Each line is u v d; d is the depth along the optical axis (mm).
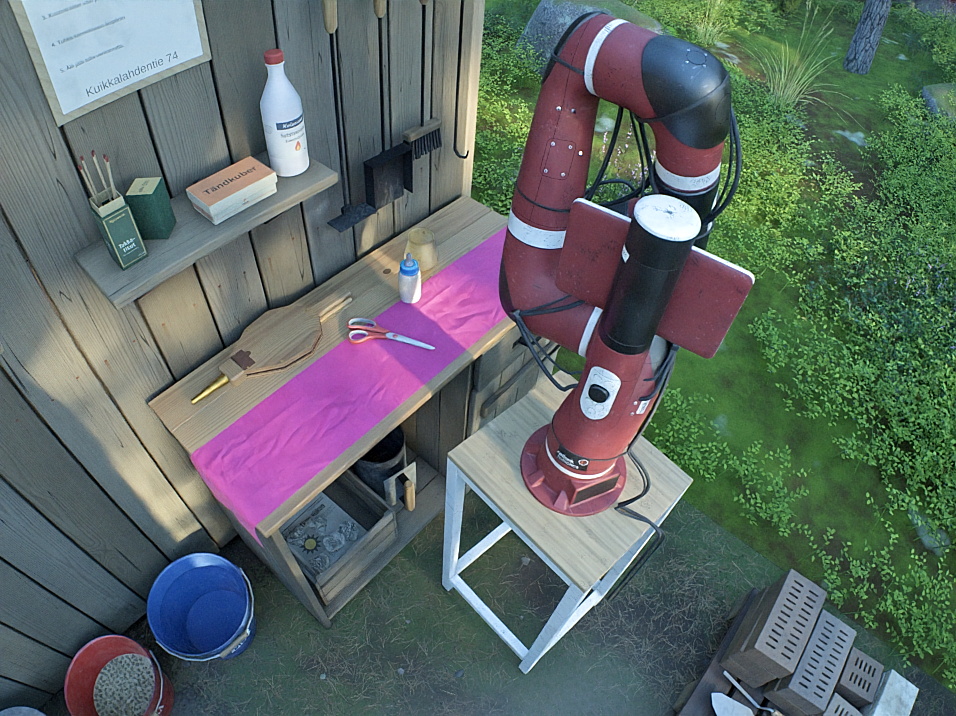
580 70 690
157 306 1097
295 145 1000
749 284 707
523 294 939
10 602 1126
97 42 715
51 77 690
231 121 998
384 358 1309
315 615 1632
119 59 759
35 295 862
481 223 1634
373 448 1880
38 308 879
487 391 1541
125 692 1386
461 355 1334
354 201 1392
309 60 1050
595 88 701
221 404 1198
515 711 1578
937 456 2016
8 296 820
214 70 909
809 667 1428
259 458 1129
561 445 1014
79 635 1388
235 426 1168
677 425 2036
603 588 1657
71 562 1241
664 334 832
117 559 1378
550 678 1644
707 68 604
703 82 607
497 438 1184
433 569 1827
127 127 841
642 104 664
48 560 1174
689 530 1976
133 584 1483
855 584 1768
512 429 1200
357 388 1252
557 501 1090
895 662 1694
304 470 1123
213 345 1283
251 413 1191
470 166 1692
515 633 1722
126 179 894
